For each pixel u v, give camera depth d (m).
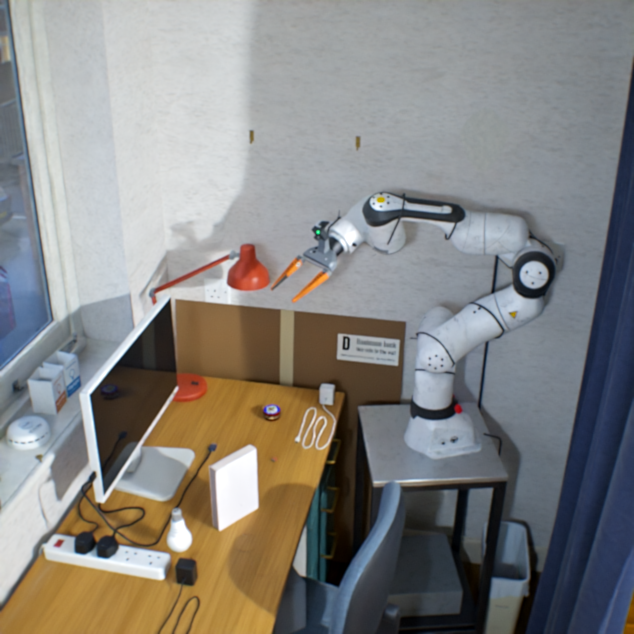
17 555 1.848
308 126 2.345
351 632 1.676
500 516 2.264
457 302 2.496
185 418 2.442
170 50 2.326
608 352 2.050
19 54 1.985
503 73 2.169
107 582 1.837
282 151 2.394
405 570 2.546
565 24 2.081
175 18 2.281
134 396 2.054
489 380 2.593
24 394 2.119
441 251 2.433
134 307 2.410
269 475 2.201
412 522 2.913
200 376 2.623
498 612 2.556
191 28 2.285
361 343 2.613
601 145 2.199
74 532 1.985
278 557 1.920
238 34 2.266
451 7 2.121
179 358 2.767
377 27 2.183
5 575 1.801
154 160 2.449
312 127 2.344
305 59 2.261
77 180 2.232
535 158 2.253
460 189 2.337
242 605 1.783
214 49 2.299
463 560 2.925
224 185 2.480
